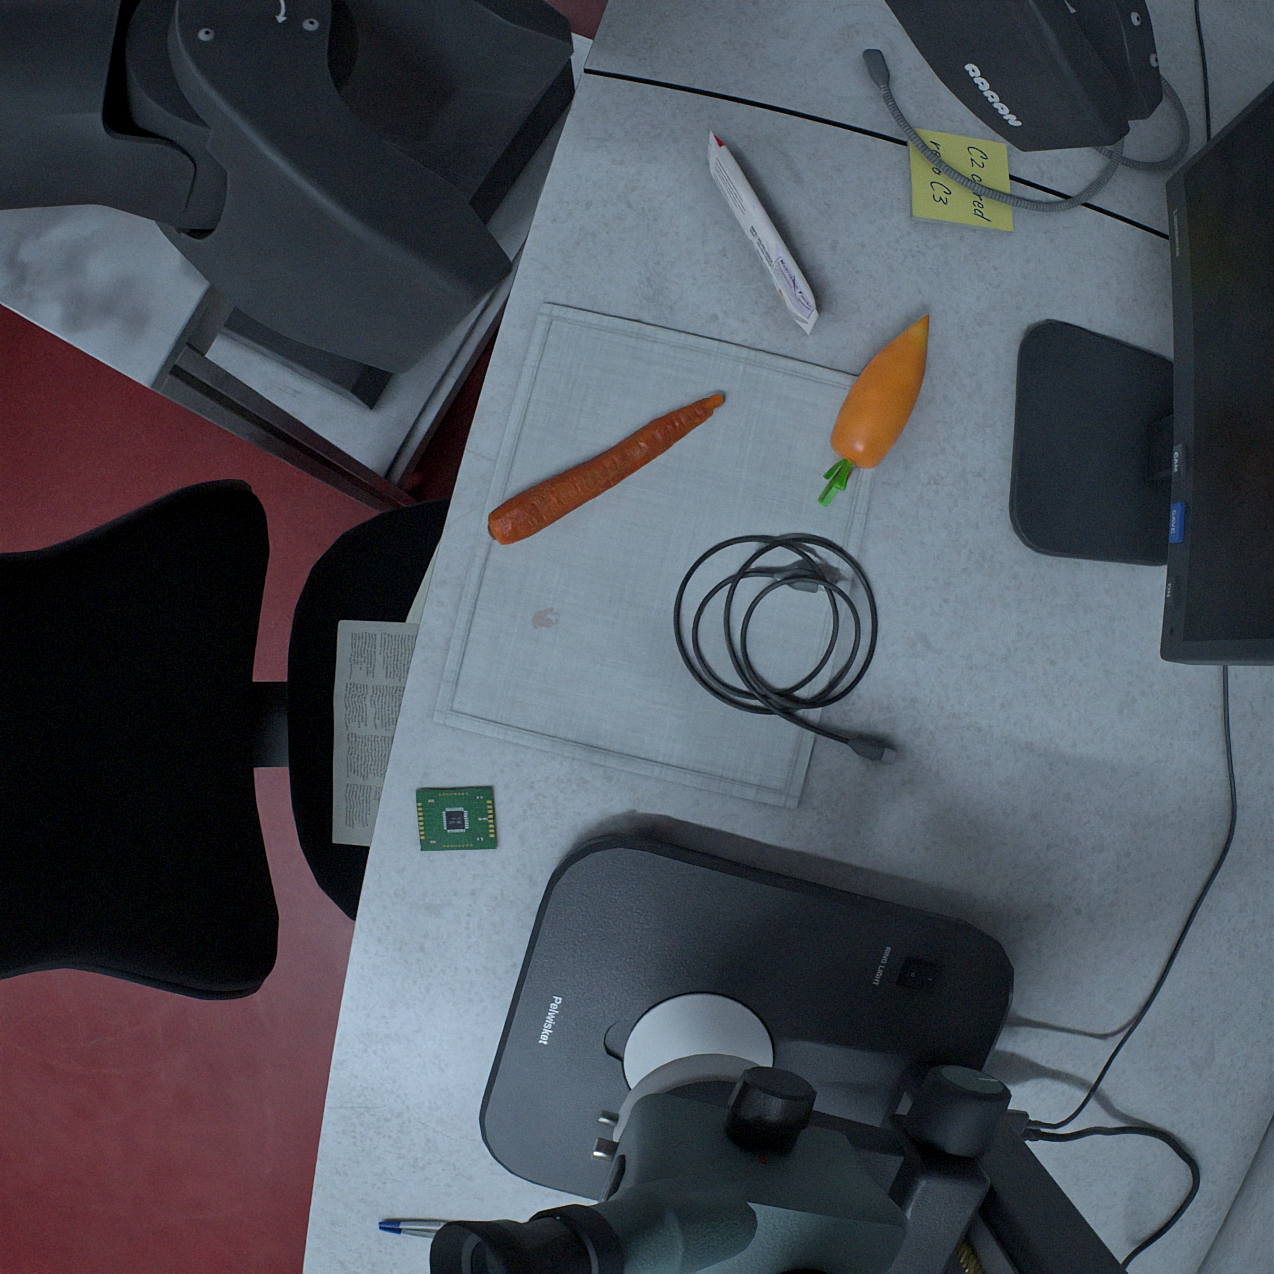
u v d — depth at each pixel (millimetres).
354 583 925
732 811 630
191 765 692
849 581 630
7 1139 1357
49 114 184
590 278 642
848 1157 383
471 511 637
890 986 593
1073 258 641
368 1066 624
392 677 918
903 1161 419
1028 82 319
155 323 607
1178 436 493
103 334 607
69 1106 1361
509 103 286
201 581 693
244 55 195
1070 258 641
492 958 627
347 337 264
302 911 1372
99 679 586
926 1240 393
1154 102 321
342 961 1370
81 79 184
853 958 594
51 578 543
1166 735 629
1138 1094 620
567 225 644
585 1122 591
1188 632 464
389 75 268
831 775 630
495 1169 621
